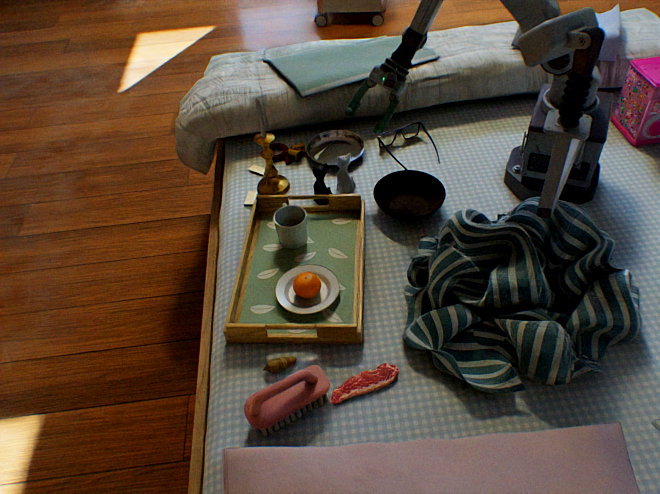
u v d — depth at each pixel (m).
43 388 1.707
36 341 1.835
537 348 0.983
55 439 1.586
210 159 1.675
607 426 0.899
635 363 1.060
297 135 1.656
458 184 1.458
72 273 2.045
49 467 1.528
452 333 1.070
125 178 2.433
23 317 1.910
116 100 2.913
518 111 1.686
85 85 3.047
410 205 1.409
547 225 1.165
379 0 3.242
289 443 0.987
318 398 1.019
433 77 1.612
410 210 1.396
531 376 1.004
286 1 3.704
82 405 1.658
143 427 1.596
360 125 1.675
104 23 3.621
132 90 2.978
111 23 3.614
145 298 1.939
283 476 0.841
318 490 0.810
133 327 1.853
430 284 1.106
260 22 3.493
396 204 1.415
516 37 1.657
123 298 1.945
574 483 0.803
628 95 1.519
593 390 1.026
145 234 2.171
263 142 1.364
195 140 1.599
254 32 3.396
